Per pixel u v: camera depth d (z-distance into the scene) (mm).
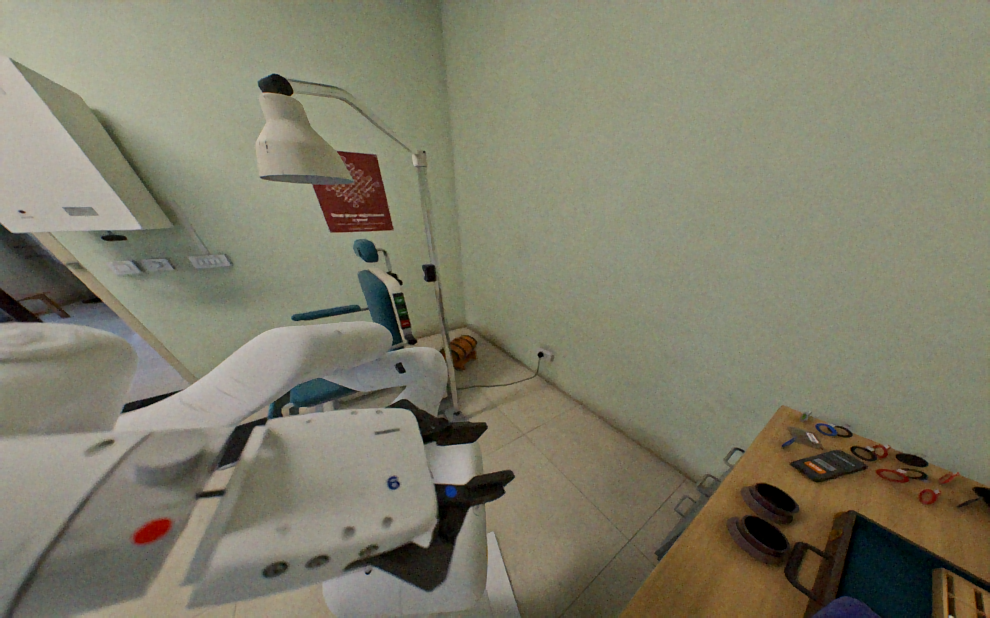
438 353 457
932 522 463
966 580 373
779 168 637
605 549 907
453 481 318
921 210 508
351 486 133
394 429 181
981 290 487
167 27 1041
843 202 578
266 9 1141
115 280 1297
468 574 252
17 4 879
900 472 519
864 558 411
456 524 148
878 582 384
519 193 1413
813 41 542
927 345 553
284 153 329
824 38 531
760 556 402
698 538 445
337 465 140
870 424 656
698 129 734
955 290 507
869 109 517
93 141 961
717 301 835
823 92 553
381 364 427
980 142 446
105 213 975
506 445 1320
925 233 513
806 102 574
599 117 942
